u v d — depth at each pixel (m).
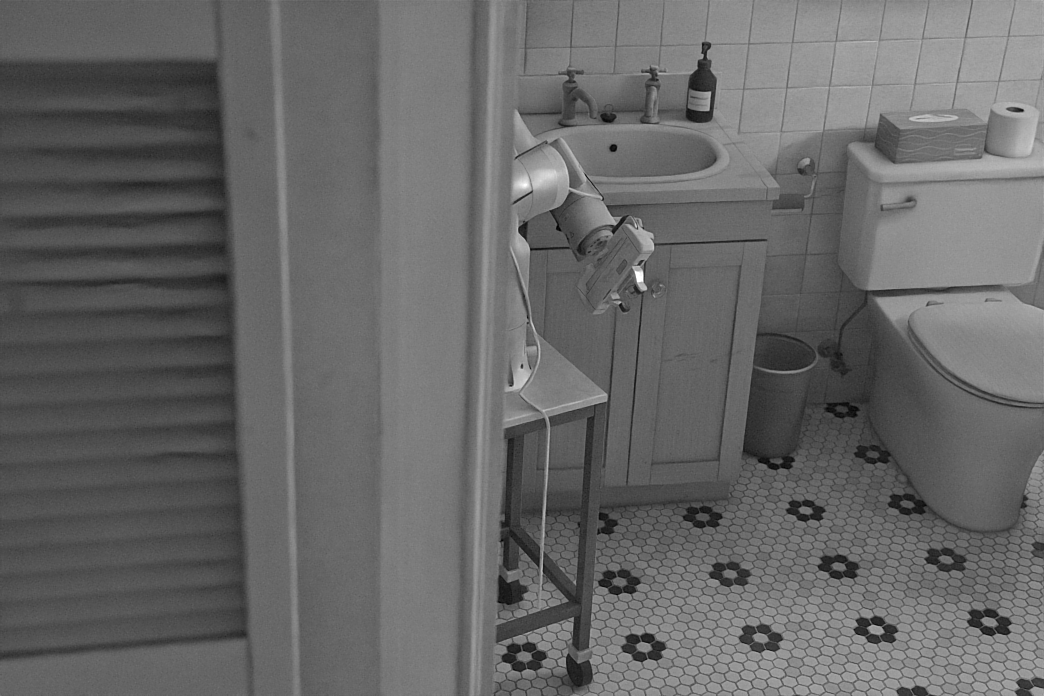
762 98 3.853
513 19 1.382
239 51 1.052
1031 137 3.849
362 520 1.437
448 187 1.288
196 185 1.106
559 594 3.501
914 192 3.809
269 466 1.202
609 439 3.649
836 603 3.518
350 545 1.447
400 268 1.307
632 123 3.696
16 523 1.203
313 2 1.214
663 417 3.657
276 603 1.260
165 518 1.220
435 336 1.348
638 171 3.711
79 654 1.250
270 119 1.077
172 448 1.185
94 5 1.023
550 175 2.811
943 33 3.860
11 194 1.084
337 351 1.354
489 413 1.561
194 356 1.156
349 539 1.443
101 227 1.104
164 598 1.252
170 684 1.278
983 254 3.928
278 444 1.194
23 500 1.192
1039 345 3.656
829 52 3.830
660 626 3.417
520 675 3.257
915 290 4.005
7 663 1.241
